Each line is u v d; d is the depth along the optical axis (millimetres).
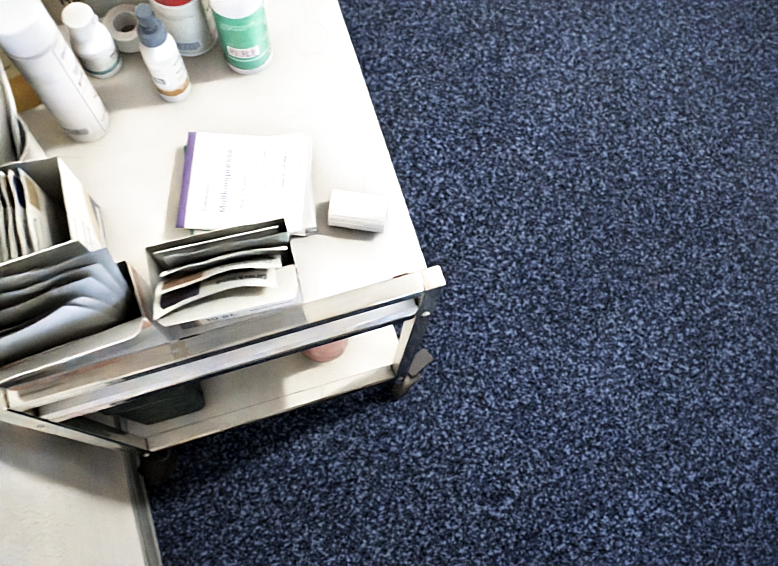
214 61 903
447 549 1391
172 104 886
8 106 729
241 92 894
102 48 843
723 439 1469
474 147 1613
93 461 1188
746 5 1741
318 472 1418
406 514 1405
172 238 842
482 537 1400
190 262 690
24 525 873
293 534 1386
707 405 1486
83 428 918
